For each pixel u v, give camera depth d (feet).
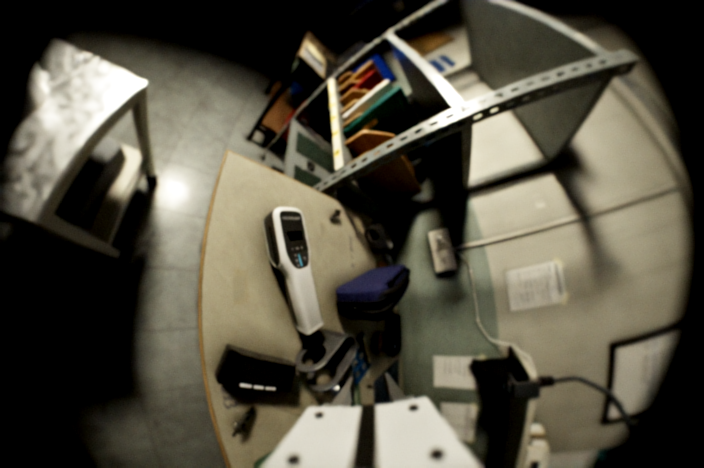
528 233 1.237
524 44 0.558
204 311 0.524
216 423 0.364
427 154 2.209
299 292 0.750
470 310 1.539
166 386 1.137
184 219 2.058
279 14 4.148
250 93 3.582
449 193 1.811
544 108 0.792
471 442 0.949
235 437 0.380
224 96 2.892
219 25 2.610
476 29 0.953
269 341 0.713
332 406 0.276
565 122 0.625
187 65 2.022
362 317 0.998
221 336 0.545
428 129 0.925
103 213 0.804
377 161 1.220
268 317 0.753
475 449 0.874
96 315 0.740
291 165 2.409
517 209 1.344
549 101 0.689
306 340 0.891
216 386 0.442
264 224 0.830
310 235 1.158
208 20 2.250
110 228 0.877
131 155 1.069
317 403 0.779
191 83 2.169
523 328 1.093
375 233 2.107
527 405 0.522
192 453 0.847
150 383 0.988
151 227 1.608
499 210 1.489
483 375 1.220
